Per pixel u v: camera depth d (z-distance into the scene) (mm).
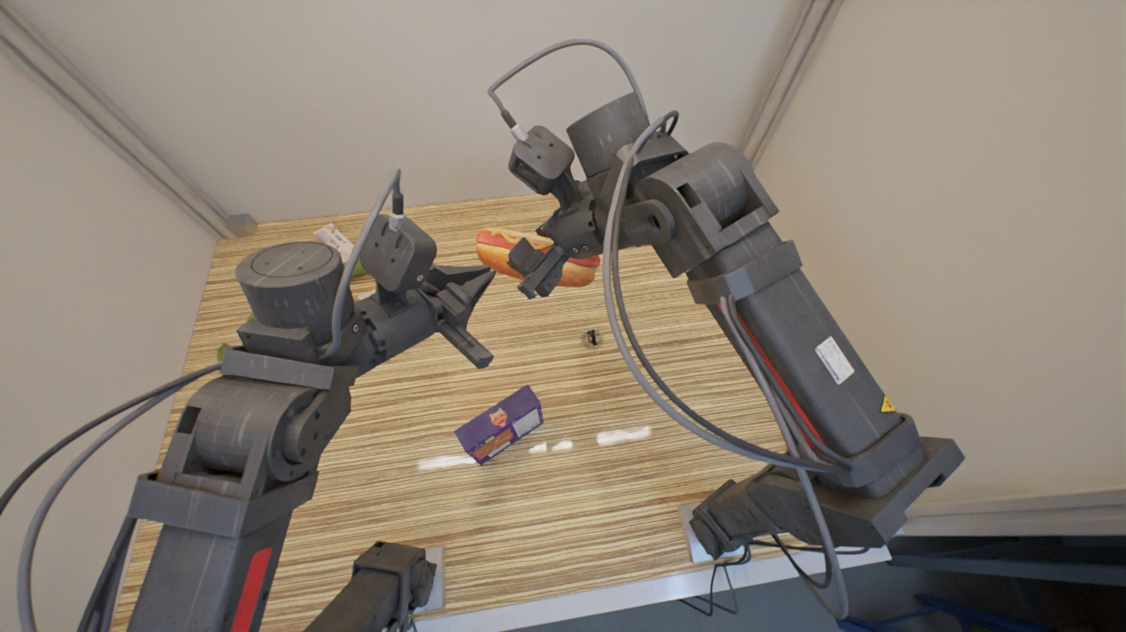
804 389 267
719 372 798
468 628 618
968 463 572
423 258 315
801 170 826
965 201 532
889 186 637
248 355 272
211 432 250
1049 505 450
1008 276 495
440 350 815
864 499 270
